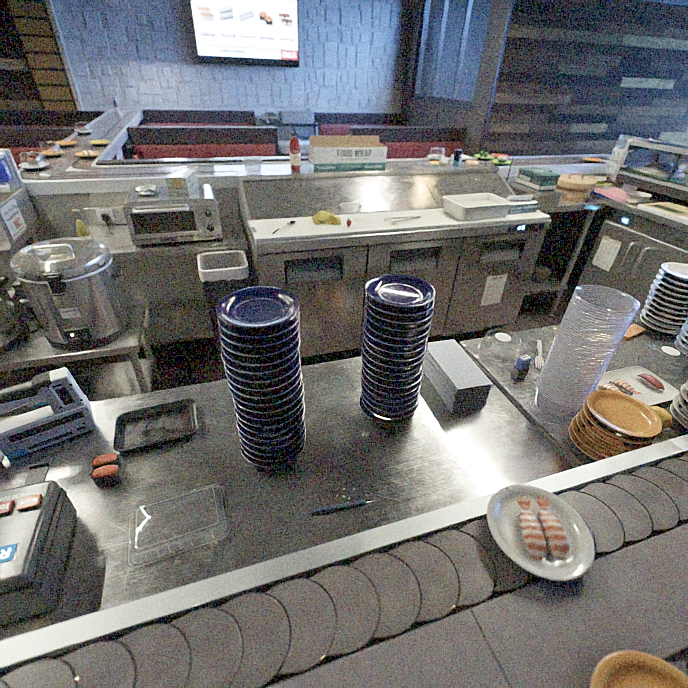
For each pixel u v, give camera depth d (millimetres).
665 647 491
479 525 619
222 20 5059
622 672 454
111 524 762
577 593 539
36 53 4539
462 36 4846
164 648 474
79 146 3044
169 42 5092
